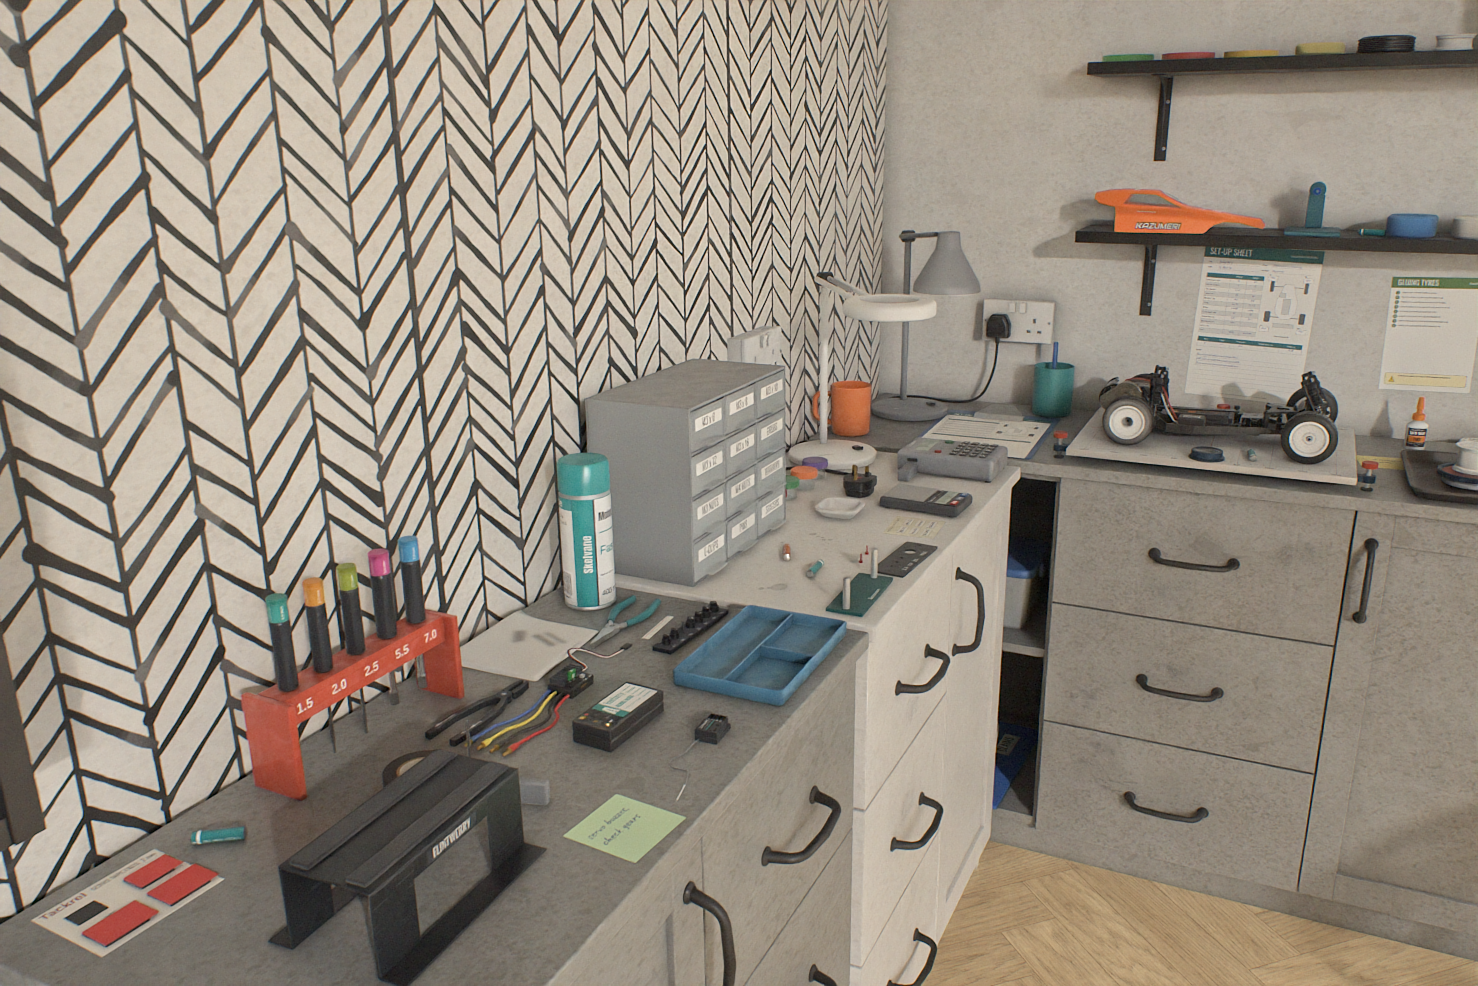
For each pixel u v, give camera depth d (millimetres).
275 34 1043
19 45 843
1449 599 1859
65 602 928
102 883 940
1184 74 2156
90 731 961
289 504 1124
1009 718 2686
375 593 1144
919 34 2396
